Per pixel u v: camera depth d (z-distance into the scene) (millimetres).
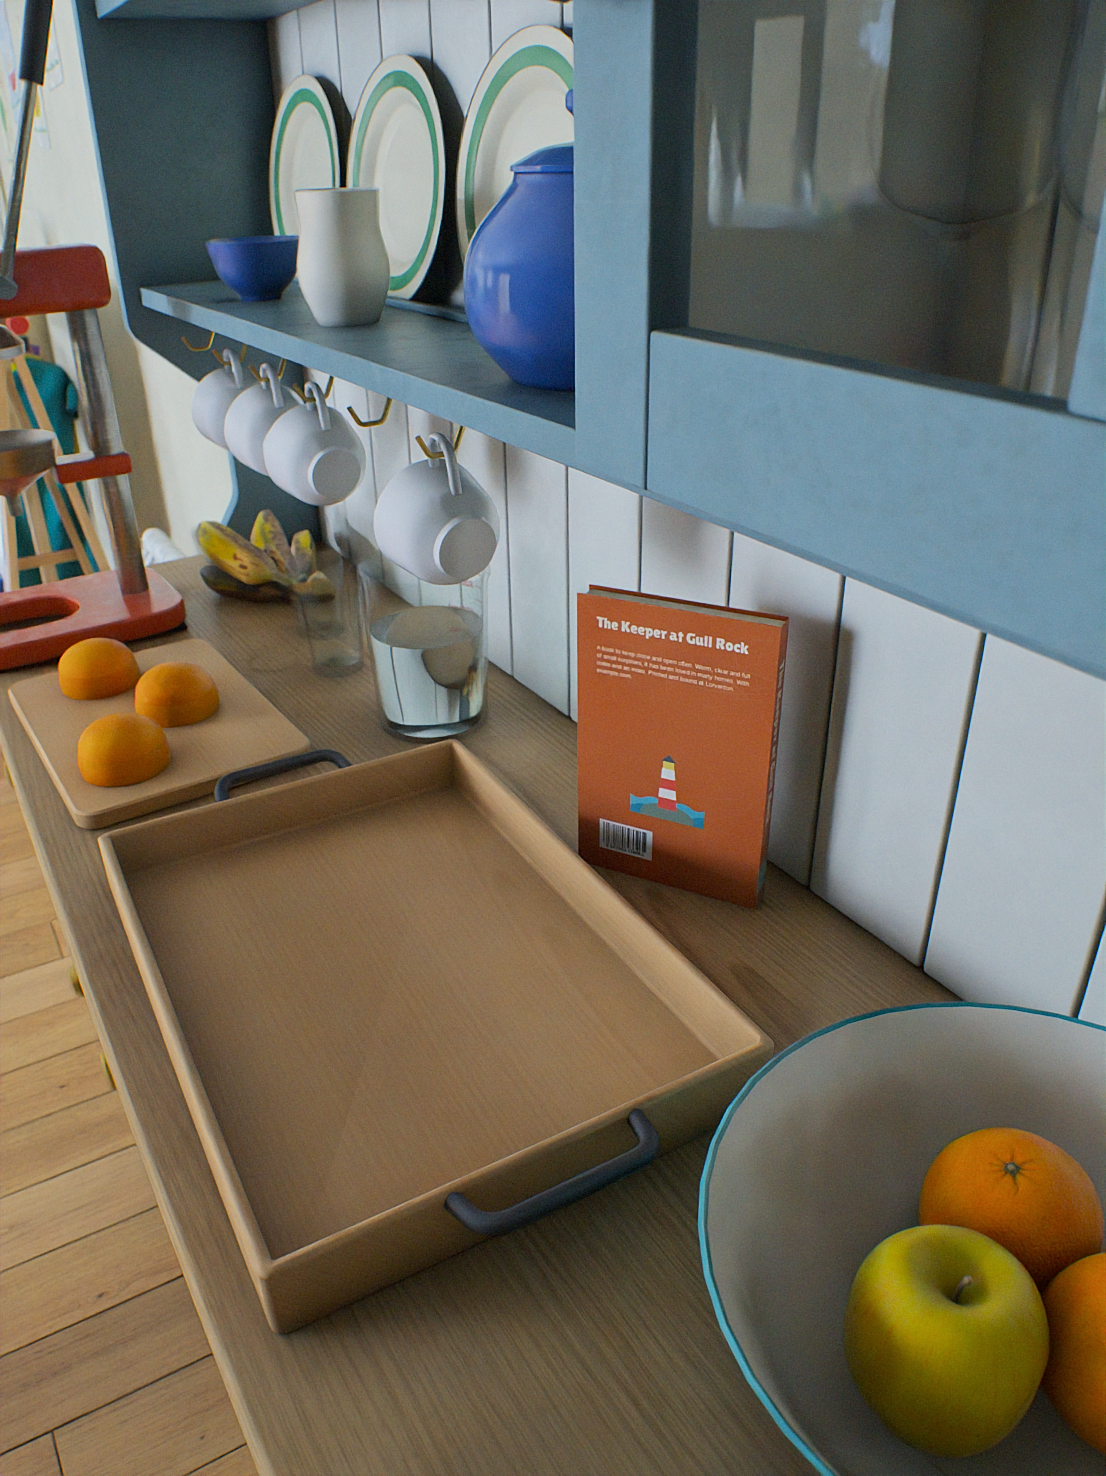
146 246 1207
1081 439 259
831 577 661
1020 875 595
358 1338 475
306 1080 602
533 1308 487
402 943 707
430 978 676
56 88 2395
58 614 1234
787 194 459
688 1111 556
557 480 905
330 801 835
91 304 1067
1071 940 576
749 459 363
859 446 320
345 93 1051
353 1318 484
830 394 325
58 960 2094
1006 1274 399
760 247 463
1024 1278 398
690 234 384
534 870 777
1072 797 553
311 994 664
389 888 760
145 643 1171
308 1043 627
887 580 325
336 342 793
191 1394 1339
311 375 1336
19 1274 1488
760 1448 430
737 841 727
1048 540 274
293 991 667
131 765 867
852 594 650
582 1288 496
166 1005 602
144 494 2670
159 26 1123
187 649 1114
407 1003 657
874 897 704
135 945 652
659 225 376
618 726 731
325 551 1432
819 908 746
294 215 1202
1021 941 607
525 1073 605
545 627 990
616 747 740
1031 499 275
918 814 651
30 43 927
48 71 2416
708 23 408
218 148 1203
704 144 429
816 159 459
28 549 3051
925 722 627
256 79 1194
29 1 916
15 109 2921
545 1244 517
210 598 1287
